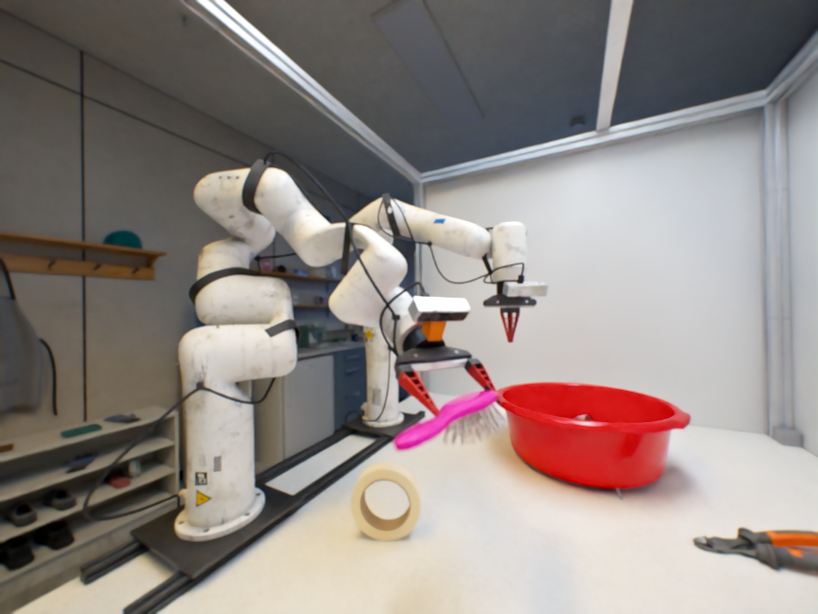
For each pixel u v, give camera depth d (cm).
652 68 210.7
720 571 41.7
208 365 46.5
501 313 70.7
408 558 44.6
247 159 283.0
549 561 43.7
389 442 83.3
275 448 247.5
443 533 49.5
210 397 46.7
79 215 187.7
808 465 68.8
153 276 218.1
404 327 45.8
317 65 204.0
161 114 225.3
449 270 129.6
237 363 48.4
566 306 109.0
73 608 37.7
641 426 54.9
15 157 166.8
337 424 297.7
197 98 233.8
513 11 168.9
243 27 61.0
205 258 56.8
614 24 63.2
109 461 175.3
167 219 227.6
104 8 164.0
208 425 46.6
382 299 44.0
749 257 87.3
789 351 81.0
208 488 46.6
